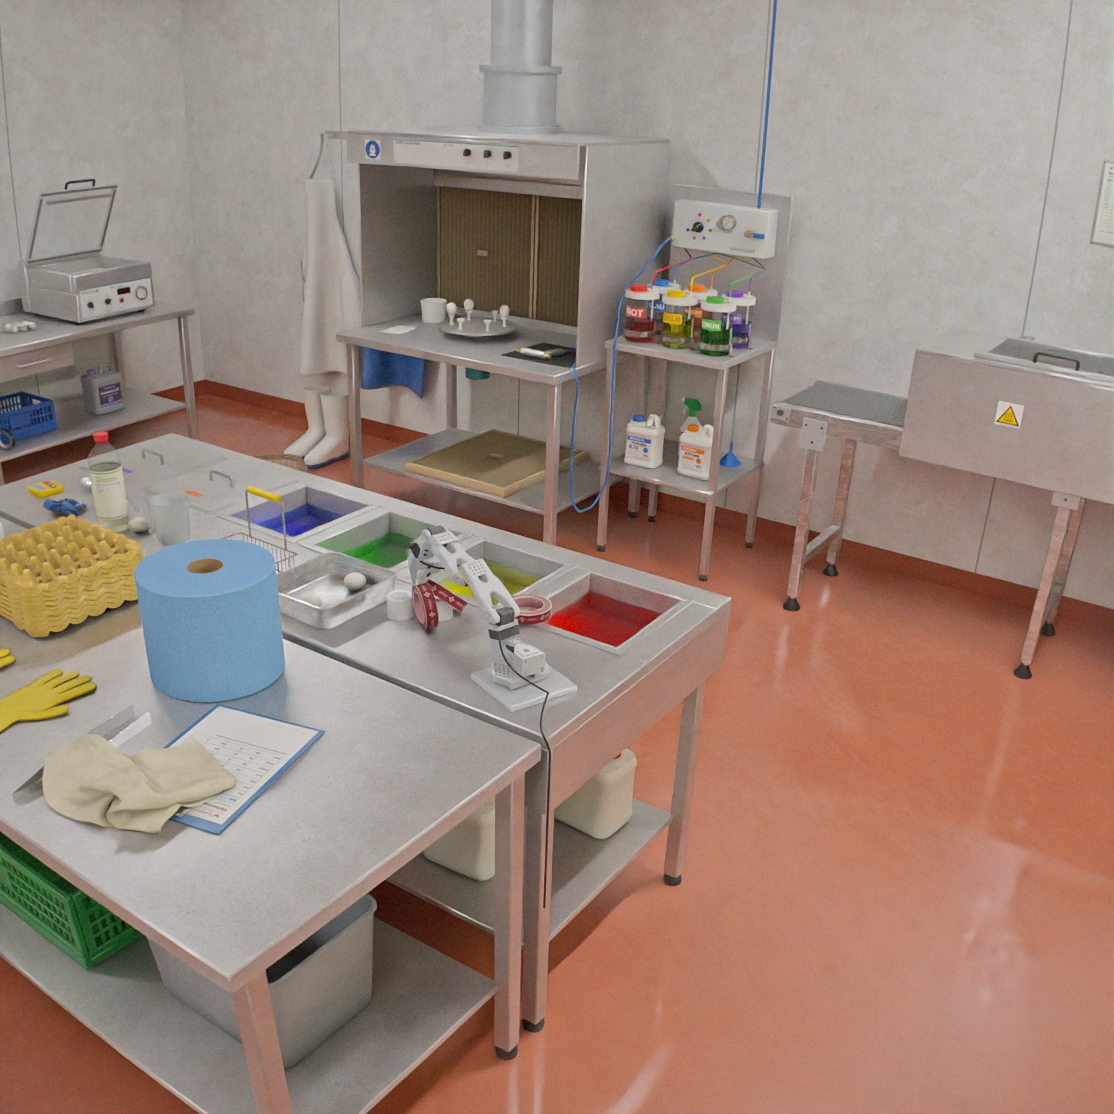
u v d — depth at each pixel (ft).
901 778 10.811
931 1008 7.983
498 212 16.154
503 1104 7.143
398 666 7.169
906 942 8.664
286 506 9.944
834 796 10.525
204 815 5.641
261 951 4.780
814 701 12.146
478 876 8.159
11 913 7.558
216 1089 6.279
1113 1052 7.478
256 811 5.714
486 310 16.870
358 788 5.943
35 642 7.262
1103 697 12.295
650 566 15.322
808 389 13.958
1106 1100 7.060
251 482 10.093
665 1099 7.212
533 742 6.414
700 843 9.840
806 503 13.554
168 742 6.261
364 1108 6.231
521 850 6.720
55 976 7.030
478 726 6.551
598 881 8.237
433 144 14.051
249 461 10.688
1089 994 8.051
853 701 12.160
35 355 16.340
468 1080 7.326
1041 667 12.935
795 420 13.244
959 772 10.911
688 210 14.464
